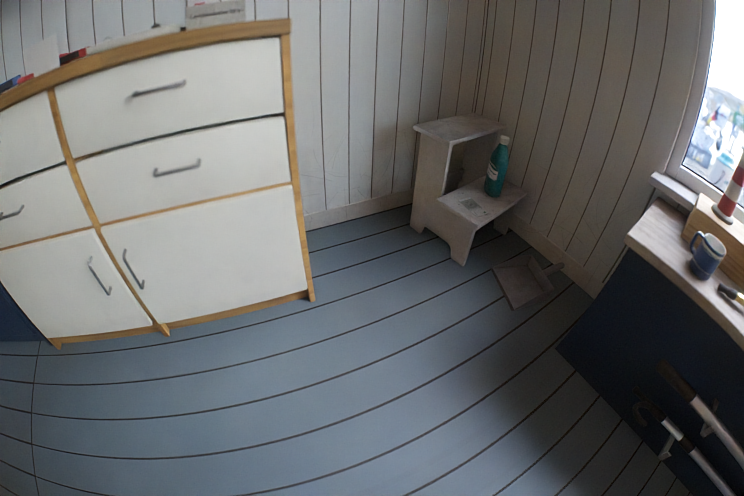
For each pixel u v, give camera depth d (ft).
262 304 3.124
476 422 2.054
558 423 1.868
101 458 1.071
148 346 2.429
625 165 2.637
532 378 2.381
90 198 1.661
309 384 2.421
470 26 3.980
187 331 2.727
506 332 2.932
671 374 1.099
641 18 1.960
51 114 1.247
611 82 2.578
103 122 1.514
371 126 4.096
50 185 1.416
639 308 1.715
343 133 3.956
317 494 1.463
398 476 1.645
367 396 2.346
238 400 2.159
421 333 2.988
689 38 1.512
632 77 2.310
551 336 2.802
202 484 1.314
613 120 2.678
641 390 1.534
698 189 1.853
